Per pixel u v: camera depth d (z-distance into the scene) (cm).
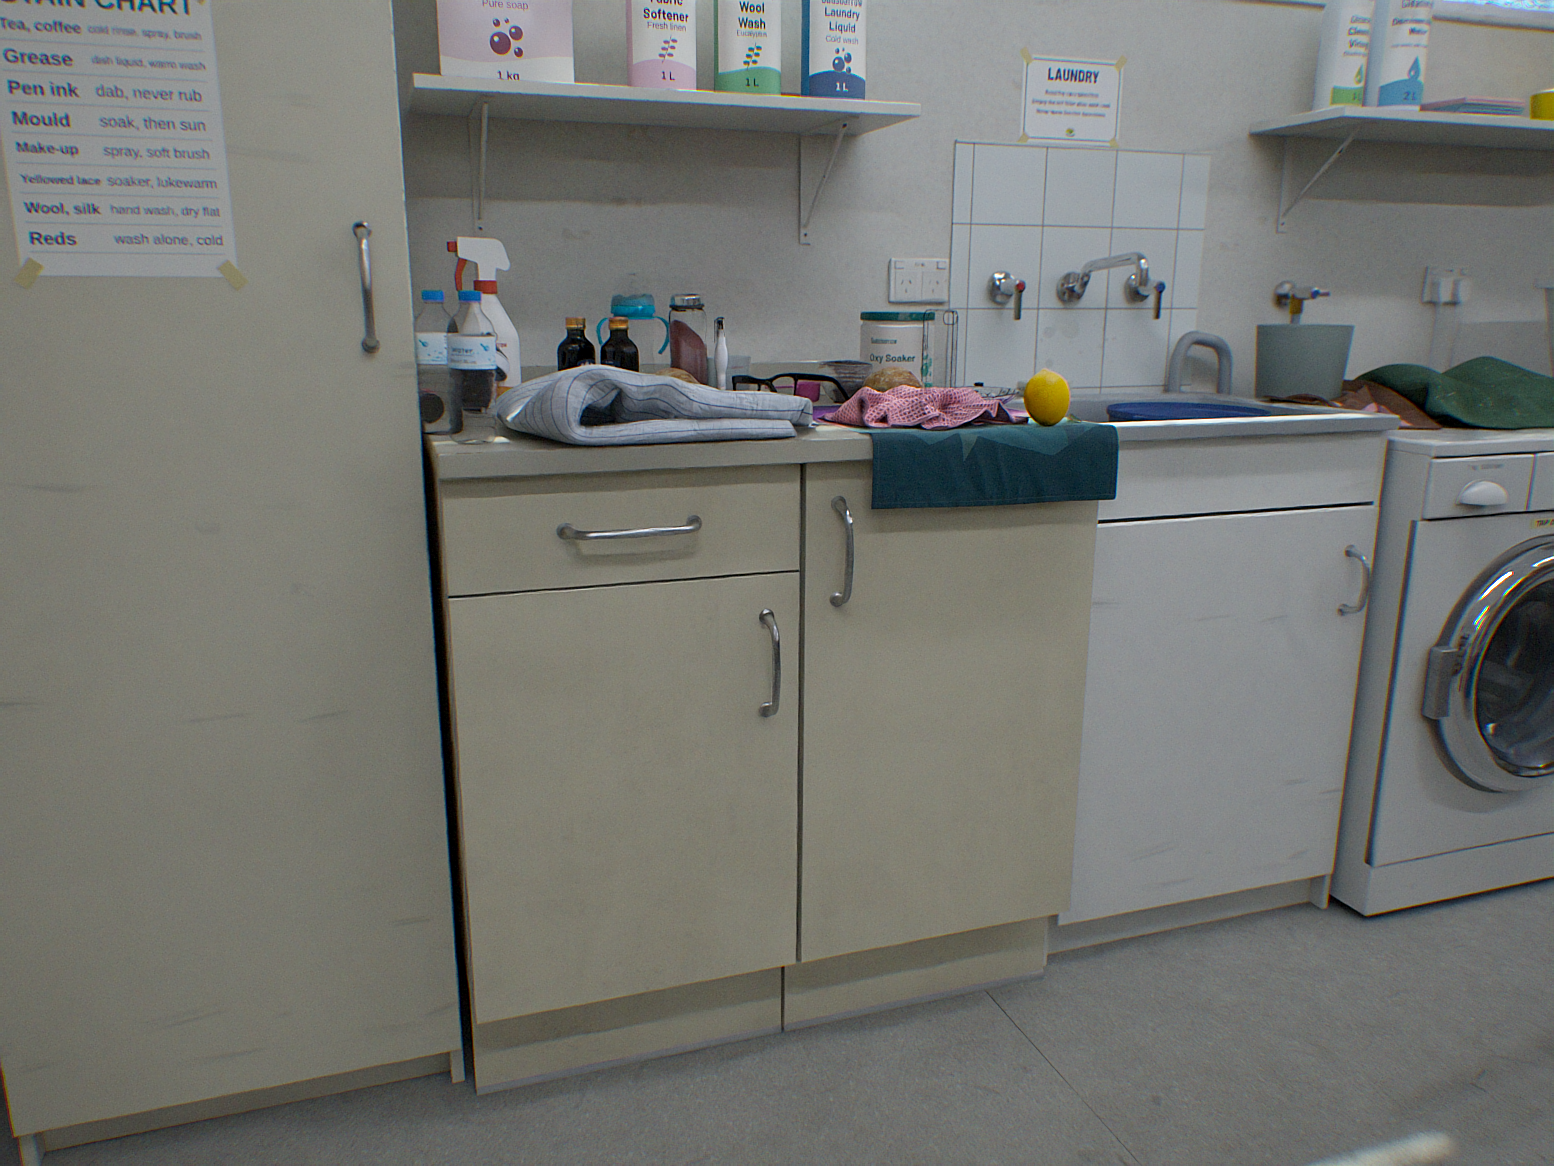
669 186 192.6
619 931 154.2
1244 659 187.9
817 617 153.2
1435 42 235.3
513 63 167.7
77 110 121.0
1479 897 213.6
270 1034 150.2
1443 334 253.1
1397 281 245.8
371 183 131.6
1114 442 157.5
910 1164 147.5
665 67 173.1
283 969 148.8
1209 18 217.7
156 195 125.0
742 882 158.6
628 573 143.5
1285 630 189.3
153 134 123.7
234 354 131.0
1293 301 233.0
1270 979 187.7
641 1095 160.1
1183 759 188.5
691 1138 151.9
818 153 199.4
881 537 153.6
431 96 162.3
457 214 183.0
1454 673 191.8
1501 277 254.7
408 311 135.9
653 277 195.1
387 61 129.3
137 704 136.0
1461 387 206.0
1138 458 174.7
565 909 151.0
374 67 129.1
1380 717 196.9
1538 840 213.6
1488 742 198.8
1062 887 177.0
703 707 150.8
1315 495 187.3
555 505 138.6
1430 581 189.9
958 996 182.9
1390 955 194.7
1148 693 183.1
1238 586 184.1
